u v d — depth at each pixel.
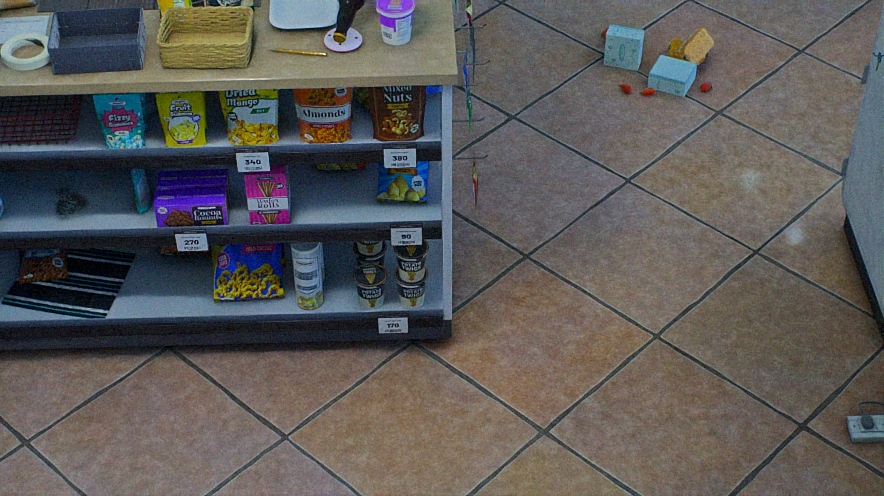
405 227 3.654
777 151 4.526
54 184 3.817
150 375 3.881
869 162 3.966
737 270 4.146
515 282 4.120
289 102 3.652
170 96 3.439
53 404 3.811
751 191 4.391
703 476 3.618
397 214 3.717
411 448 3.692
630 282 4.115
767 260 4.176
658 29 5.006
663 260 4.178
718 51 4.910
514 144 4.565
